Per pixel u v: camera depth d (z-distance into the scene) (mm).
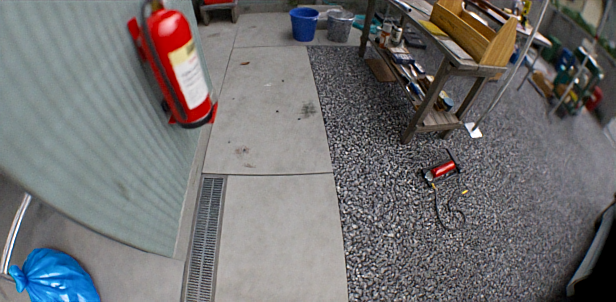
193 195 904
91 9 346
